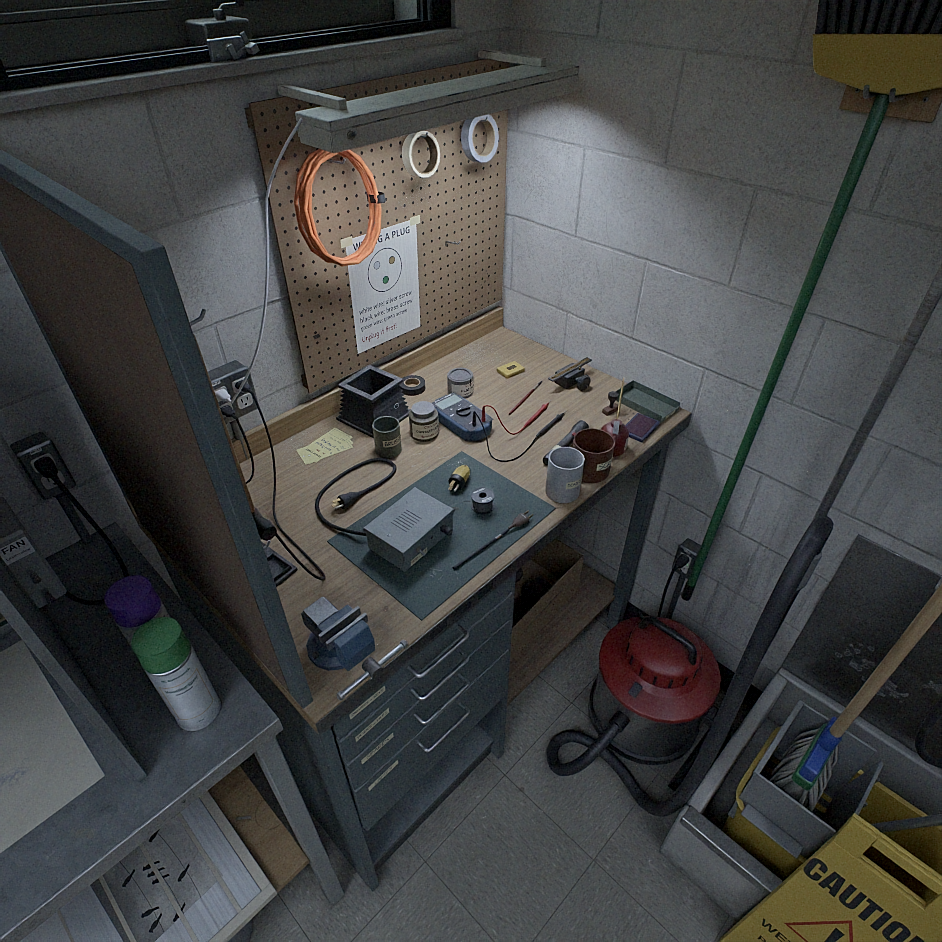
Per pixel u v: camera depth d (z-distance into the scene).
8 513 0.880
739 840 1.495
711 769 1.548
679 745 1.744
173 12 1.119
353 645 0.965
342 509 1.307
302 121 1.004
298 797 1.168
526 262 1.716
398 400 1.514
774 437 1.441
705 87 1.194
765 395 1.296
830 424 1.334
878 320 1.175
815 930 1.276
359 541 1.238
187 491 0.812
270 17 1.235
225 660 1.045
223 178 1.124
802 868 1.250
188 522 0.909
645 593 2.028
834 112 1.071
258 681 1.230
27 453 1.060
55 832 0.851
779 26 1.068
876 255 1.128
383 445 1.402
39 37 1.007
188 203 1.102
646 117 1.299
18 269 0.903
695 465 1.639
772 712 1.833
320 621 1.015
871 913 1.173
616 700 1.688
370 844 1.573
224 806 1.427
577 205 1.516
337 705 0.987
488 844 1.653
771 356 1.355
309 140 1.015
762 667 1.817
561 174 1.507
